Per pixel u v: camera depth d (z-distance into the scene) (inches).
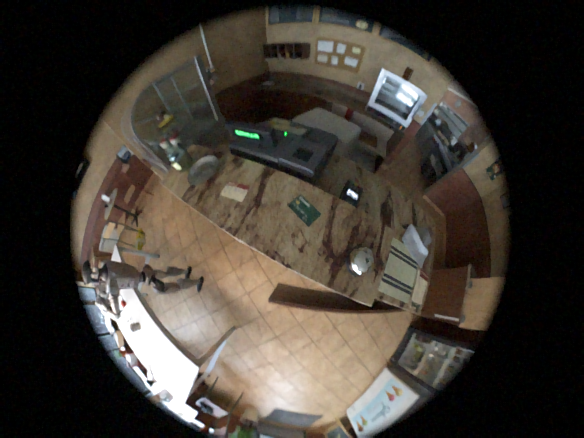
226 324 46.16
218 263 54.24
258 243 13.06
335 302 27.90
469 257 29.93
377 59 18.06
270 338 45.19
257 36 17.88
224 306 48.72
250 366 39.72
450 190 44.79
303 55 26.93
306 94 41.03
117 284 11.14
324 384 36.09
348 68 29.22
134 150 18.07
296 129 20.29
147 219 59.93
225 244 56.83
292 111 53.16
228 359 40.12
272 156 16.49
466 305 13.21
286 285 42.73
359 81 33.50
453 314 17.47
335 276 12.21
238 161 16.18
